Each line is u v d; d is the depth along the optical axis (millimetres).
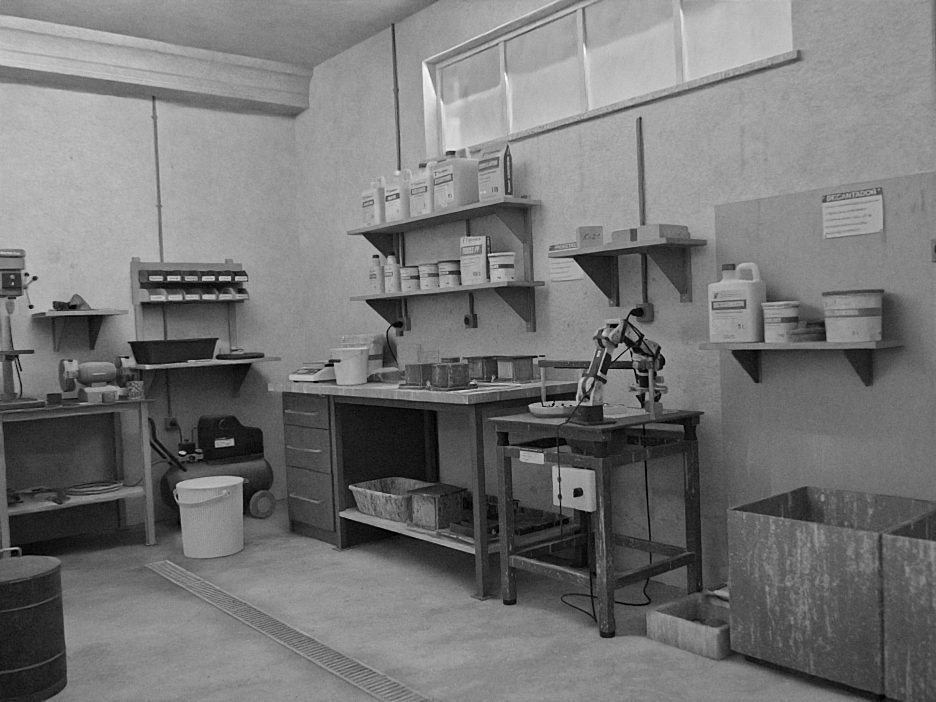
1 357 4498
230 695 2643
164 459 4919
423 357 4836
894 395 2799
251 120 5658
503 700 2530
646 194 3554
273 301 5758
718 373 3329
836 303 2734
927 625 2245
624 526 3744
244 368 5442
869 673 2374
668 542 3561
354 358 4329
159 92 5156
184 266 5332
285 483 5810
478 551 3495
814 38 2949
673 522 3536
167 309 5299
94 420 5019
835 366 2952
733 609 2713
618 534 3651
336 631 3178
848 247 2893
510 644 2976
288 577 3912
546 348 4064
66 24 4632
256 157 5681
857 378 2893
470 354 4509
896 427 2799
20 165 4766
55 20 4565
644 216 3569
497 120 4407
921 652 2260
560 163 3927
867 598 2369
